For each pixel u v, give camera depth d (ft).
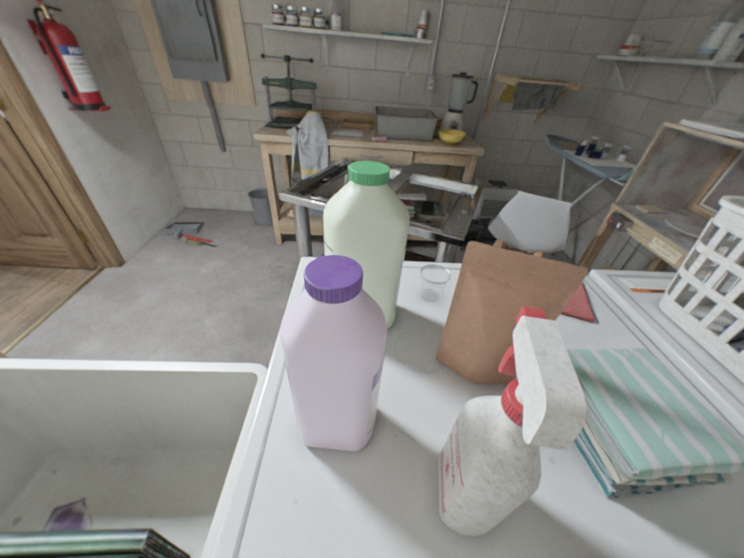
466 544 1.010
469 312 1.305
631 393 1.224
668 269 5.992
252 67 7.292
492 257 1.143
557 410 0.577
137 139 7.411
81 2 5.854
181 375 1.870
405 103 7.856
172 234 8.241
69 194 5.863
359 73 7.423
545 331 0.702
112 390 1.933
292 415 1.310
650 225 4.582
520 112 8.063
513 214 5.485
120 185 6.939
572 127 8.334
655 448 1.047
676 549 1.042
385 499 1.093
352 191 1.264
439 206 9.215
